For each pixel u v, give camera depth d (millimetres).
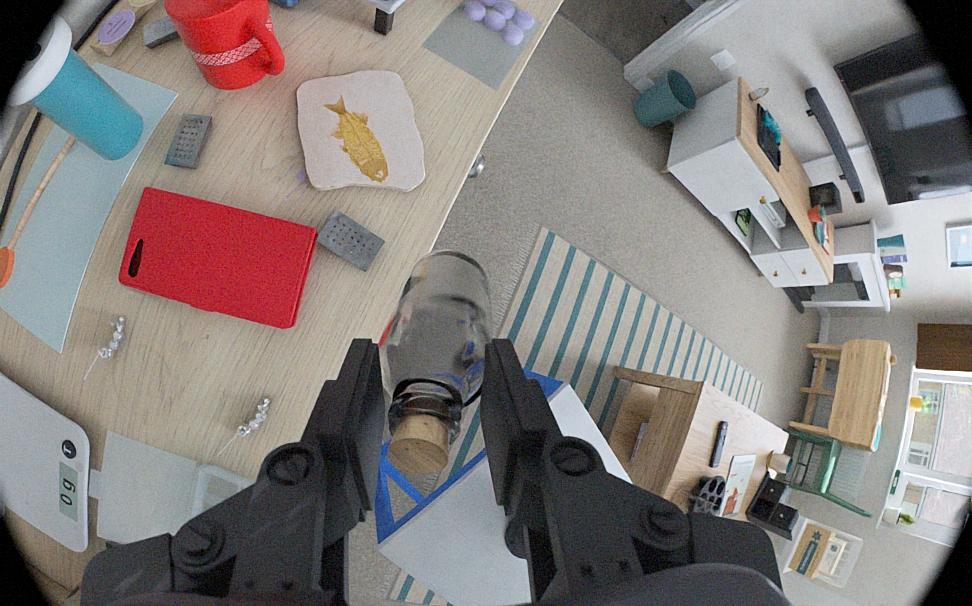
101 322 188
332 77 251
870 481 1494
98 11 153
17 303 144
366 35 268
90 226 180
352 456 62
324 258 264
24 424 135
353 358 80
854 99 761
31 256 151
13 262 140
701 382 939
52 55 72
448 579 493
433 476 1081
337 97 254
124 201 194
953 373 1096
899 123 680
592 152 1319
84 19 142
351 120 260
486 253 1148
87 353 181
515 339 1185
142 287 191
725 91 1111
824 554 1323
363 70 261
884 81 604
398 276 286
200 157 220
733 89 1067
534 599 53
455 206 1107
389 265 283
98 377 186
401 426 76
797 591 1638
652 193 1447
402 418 80
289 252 237
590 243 1306
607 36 1387
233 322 236
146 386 205
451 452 1102
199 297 211
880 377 1494
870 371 1581
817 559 1334
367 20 268
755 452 1096
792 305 2076
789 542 1538
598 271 1317
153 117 197
